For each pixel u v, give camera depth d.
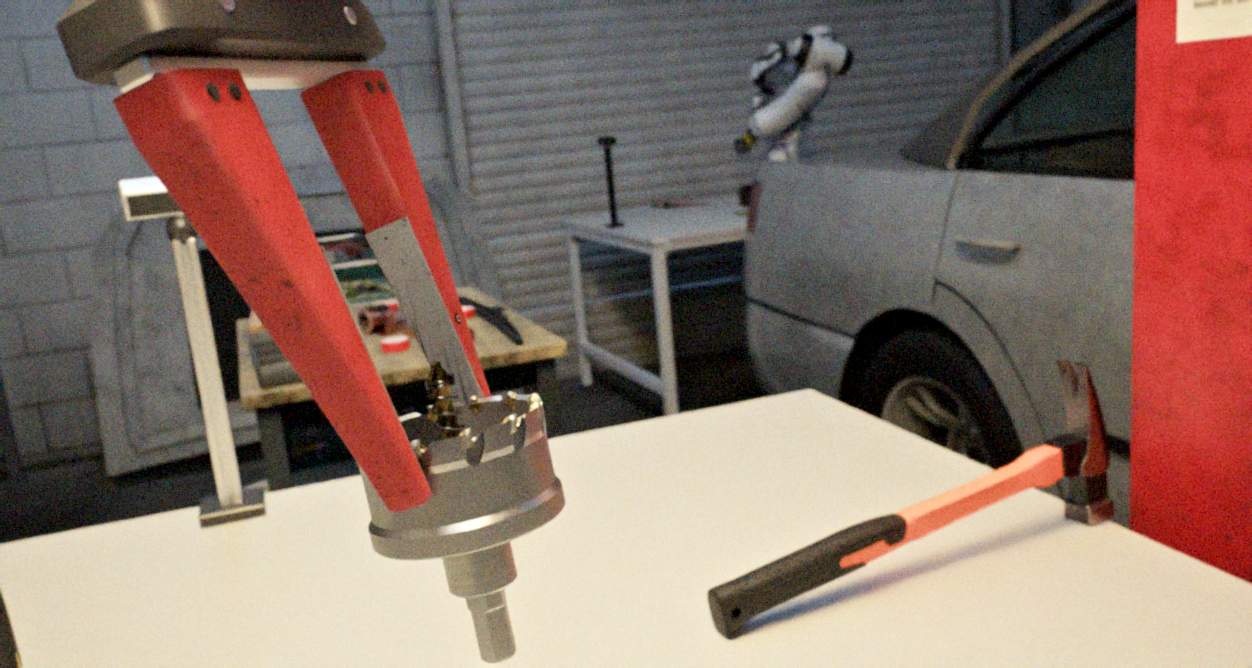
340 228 4.499
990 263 2.206
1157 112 0.837
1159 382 0.878
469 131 4.662
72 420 4.356
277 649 0.752
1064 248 2.015
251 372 1.765
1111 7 2.136
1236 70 0.766
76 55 0.248
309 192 4.451
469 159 4.677
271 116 4.413
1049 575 0.753
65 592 0.884
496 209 4.753
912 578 0.768
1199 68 0.795
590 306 4.963
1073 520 0.837
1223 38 0.772
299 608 0.813
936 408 2.572
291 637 0.768
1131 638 0.661
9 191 4.135
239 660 0.741
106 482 4.083
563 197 4.847
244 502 1.026
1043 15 5.506
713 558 0.832
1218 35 0.775
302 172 4.466
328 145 0.345
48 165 4.165
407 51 4.552
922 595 0.741
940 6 5.362
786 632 0.709
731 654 0.688
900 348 2.552
